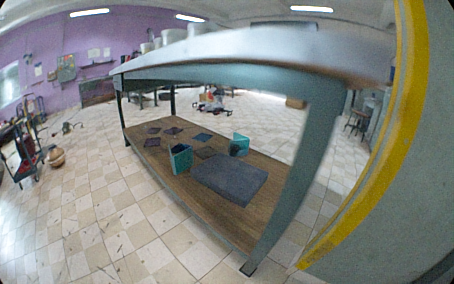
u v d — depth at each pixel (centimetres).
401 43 11.2
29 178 57.6
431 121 8.5
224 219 56.8
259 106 324.4
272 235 30.3
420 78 8.4
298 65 13.8
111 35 293.8
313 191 97.9
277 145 161.3
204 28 27.7
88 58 271.9
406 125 13.4
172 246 59.0
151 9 339.6
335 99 14.9
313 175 20.0
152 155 94.1
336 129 237.2
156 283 40.4
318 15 276.3
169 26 425.2
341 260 28.8
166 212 77.2
